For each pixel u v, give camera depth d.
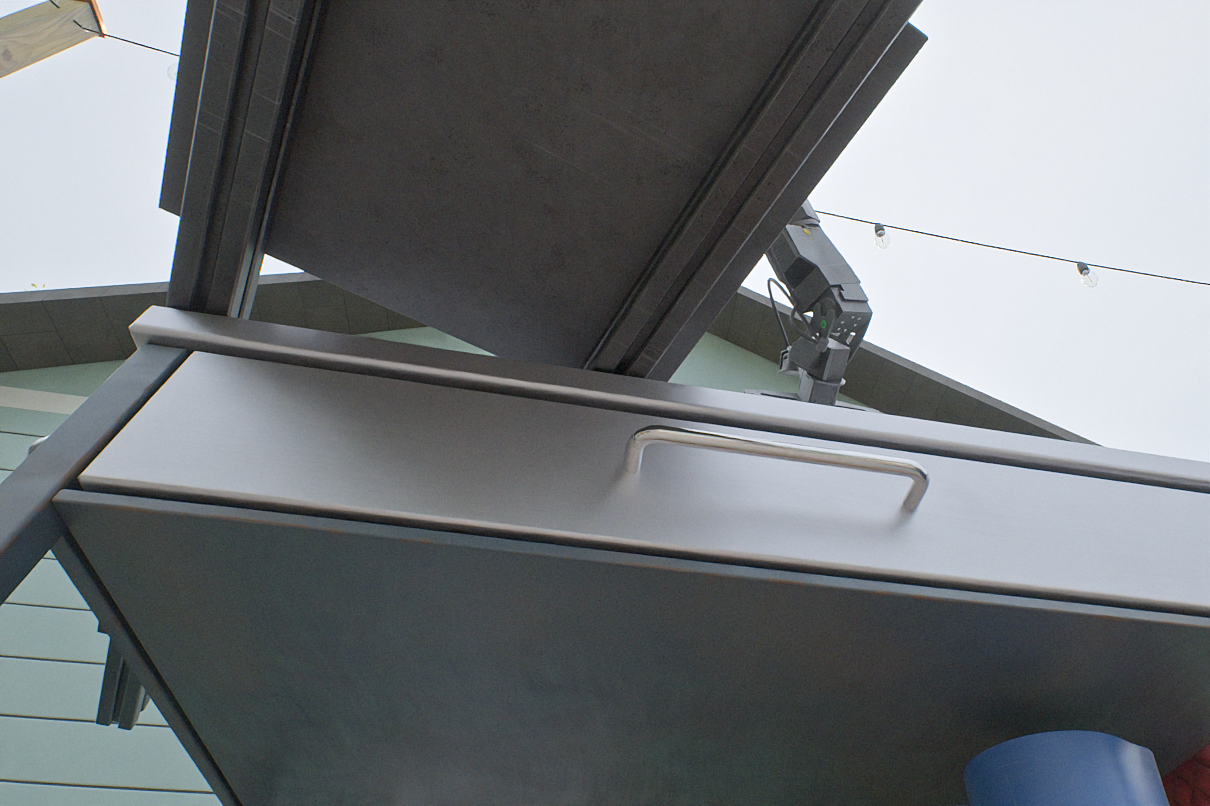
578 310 0.572
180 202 0.507
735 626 0.491
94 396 0.453
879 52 0.412
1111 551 0.534
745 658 0.519
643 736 0.598
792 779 0.660
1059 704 0.574
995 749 0.538
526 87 0.460
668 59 0.451
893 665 0.529
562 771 0.640
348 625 0.483
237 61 0.410
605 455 0.501
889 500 0.526
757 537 0.476
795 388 3.578
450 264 0.543
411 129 0.476
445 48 0.444
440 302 0.565
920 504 0.529
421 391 0.509
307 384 0.491
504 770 0.637
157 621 0.476
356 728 0.580
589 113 0.472
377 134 0.478
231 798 0.693
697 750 0.617
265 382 0.485
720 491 0.498
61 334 2.685
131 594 0.456
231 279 0.501
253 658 0.508
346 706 0.556
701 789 0.671
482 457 0.477
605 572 0.449
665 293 0.516
